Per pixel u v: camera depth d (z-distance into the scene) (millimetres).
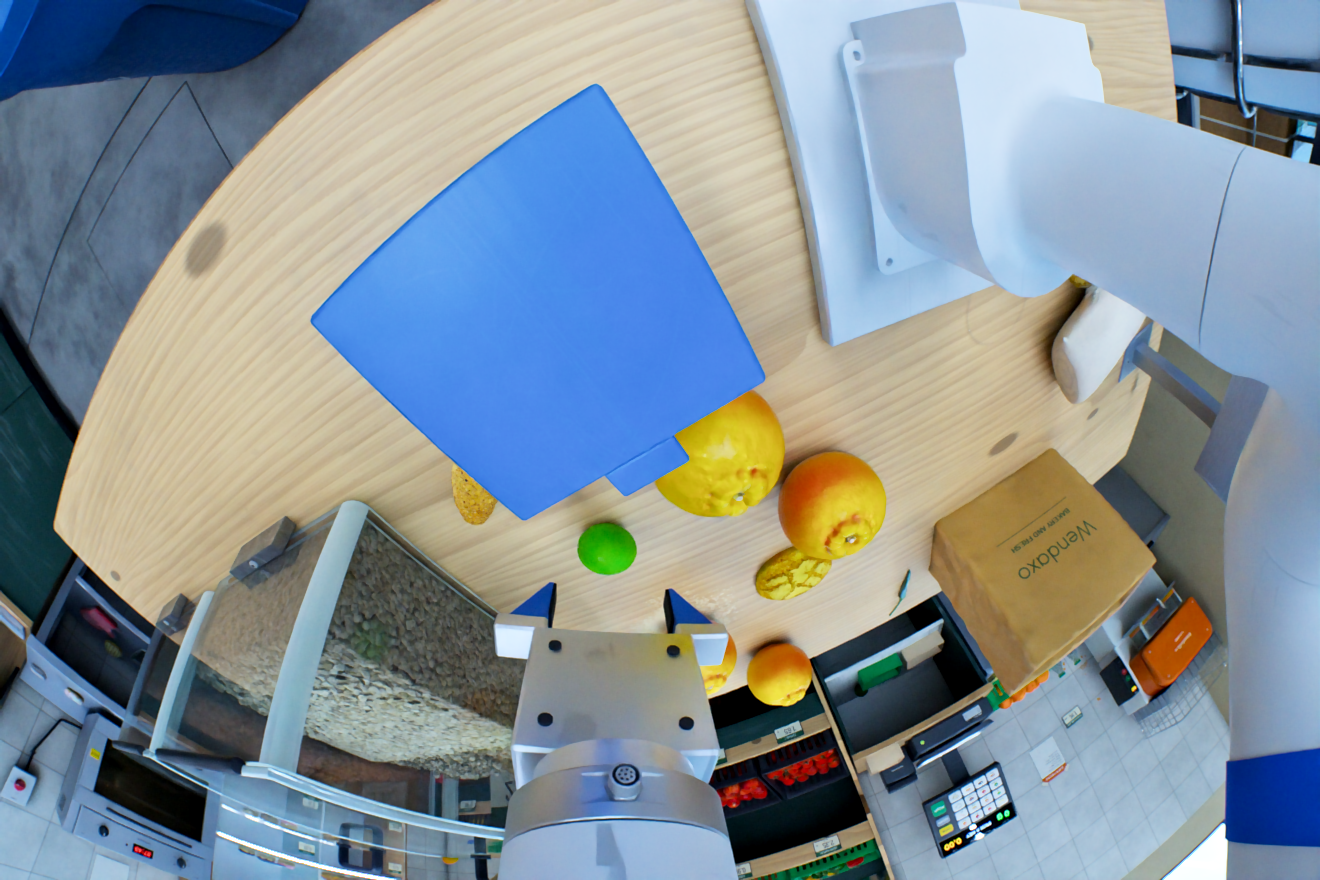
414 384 122
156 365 190
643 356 130
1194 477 962
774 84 174
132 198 600
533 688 165
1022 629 298
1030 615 302
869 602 495
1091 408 377
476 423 134
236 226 165
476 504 269
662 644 200
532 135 91
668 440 150
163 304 172
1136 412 417
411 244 100
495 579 348
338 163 165
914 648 1624
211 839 637
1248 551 58
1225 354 58
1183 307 71
